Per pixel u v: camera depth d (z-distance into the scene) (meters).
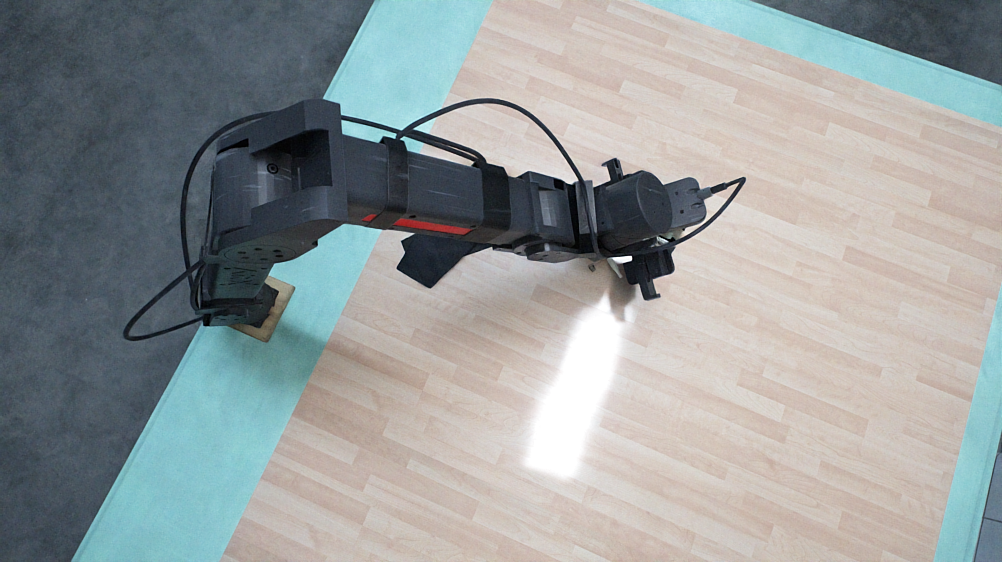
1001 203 0.795
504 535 0.708
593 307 0.768
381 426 0.737
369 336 0.762
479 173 0.486
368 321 0.766
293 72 1.685
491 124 0.826
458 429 0.736
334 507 0.717
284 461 0.729
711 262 0.780
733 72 0.841
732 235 0.788
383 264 0.783
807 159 0.811
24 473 1.451
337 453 0.730
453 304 0.770
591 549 0.704
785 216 0.793
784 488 0.718
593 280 0.776
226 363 0.757
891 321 0.761
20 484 1.446
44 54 1.702
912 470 0.721
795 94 0.832
